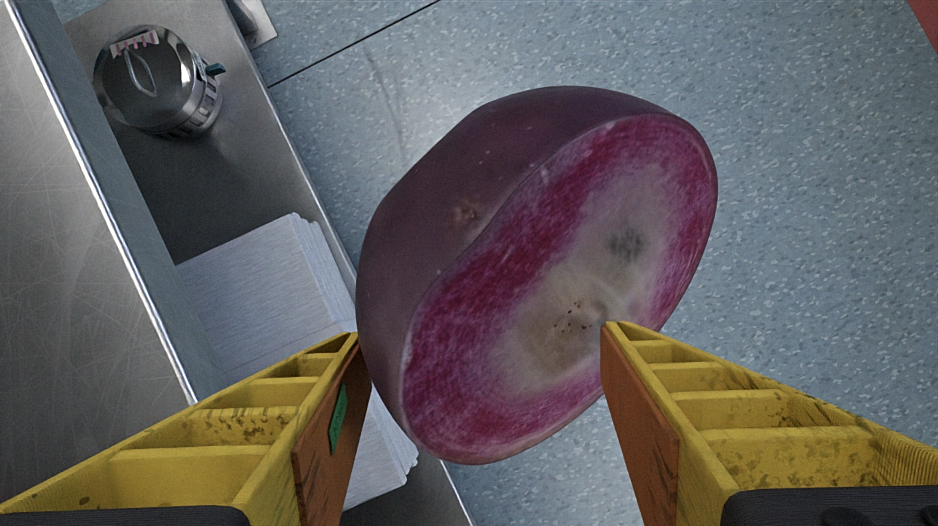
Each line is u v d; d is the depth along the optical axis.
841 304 1.147
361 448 0.827
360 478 0.826
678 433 0.088
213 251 0.852
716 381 0.112
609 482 1.157
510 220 0.106
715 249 1.165
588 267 0.129
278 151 0.996
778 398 0.098
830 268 1.151
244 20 1.182
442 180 0.111
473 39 1.210
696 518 0.082
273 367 0.122
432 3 1.219
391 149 1.210
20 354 0.299
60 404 0.297
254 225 0.993
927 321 1.137
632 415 0.112
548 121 0.109
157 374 0.295
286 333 0.840
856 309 1.145
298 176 0.992
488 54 1.206
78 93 0.325
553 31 1.201
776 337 1.151
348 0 1.228
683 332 1.161
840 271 1.150
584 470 1.161
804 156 1.163
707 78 1.180
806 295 1.151
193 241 0.998
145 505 0.090
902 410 1.133
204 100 0.947
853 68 1.165
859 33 1.167
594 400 0.163
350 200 1.210
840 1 1.172
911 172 1.150
